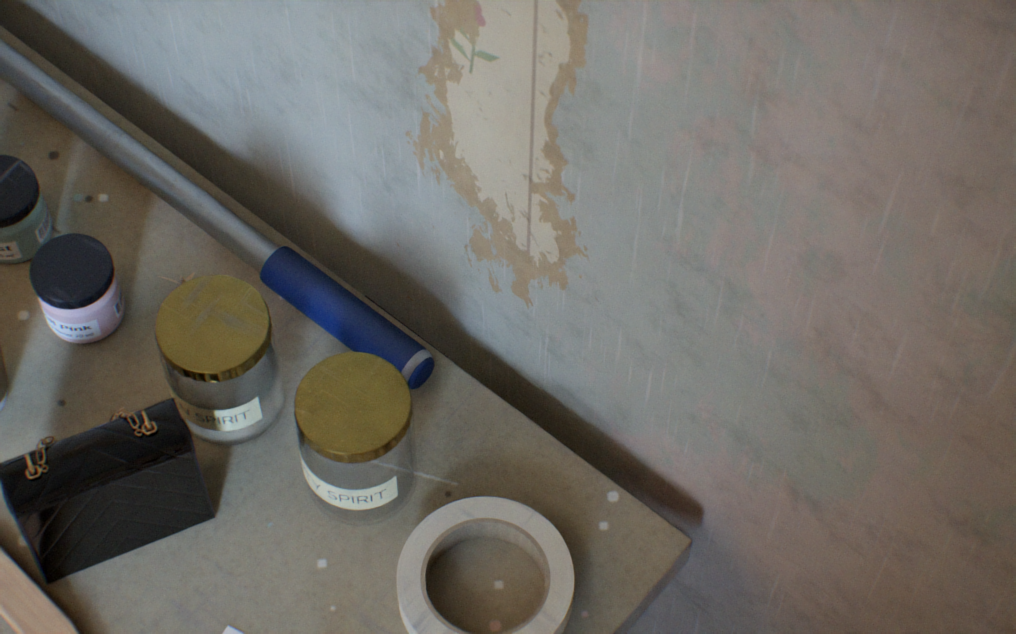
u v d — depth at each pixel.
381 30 1.187
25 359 1.394
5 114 1.498
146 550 1.322
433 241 1.352
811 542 1.281
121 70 1.523
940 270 0.967
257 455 1.357
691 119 1.024
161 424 1.266
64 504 1.253
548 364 1.366
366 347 1.371
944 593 1.205
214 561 1.319
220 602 1.304
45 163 1.476
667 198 1.097
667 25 0.979
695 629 1.531
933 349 1.022
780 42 0.925
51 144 1.484
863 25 0.875
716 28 0.952
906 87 0.885
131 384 1.384
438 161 1.260
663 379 1.261
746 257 1.084
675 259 1.140
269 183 1.480
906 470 1.130
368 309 1.383
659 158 1.073
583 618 1.299
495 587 1.310
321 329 1.406
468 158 1.228
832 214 0.997
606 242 1.183
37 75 1.484
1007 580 1.140
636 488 1.414
